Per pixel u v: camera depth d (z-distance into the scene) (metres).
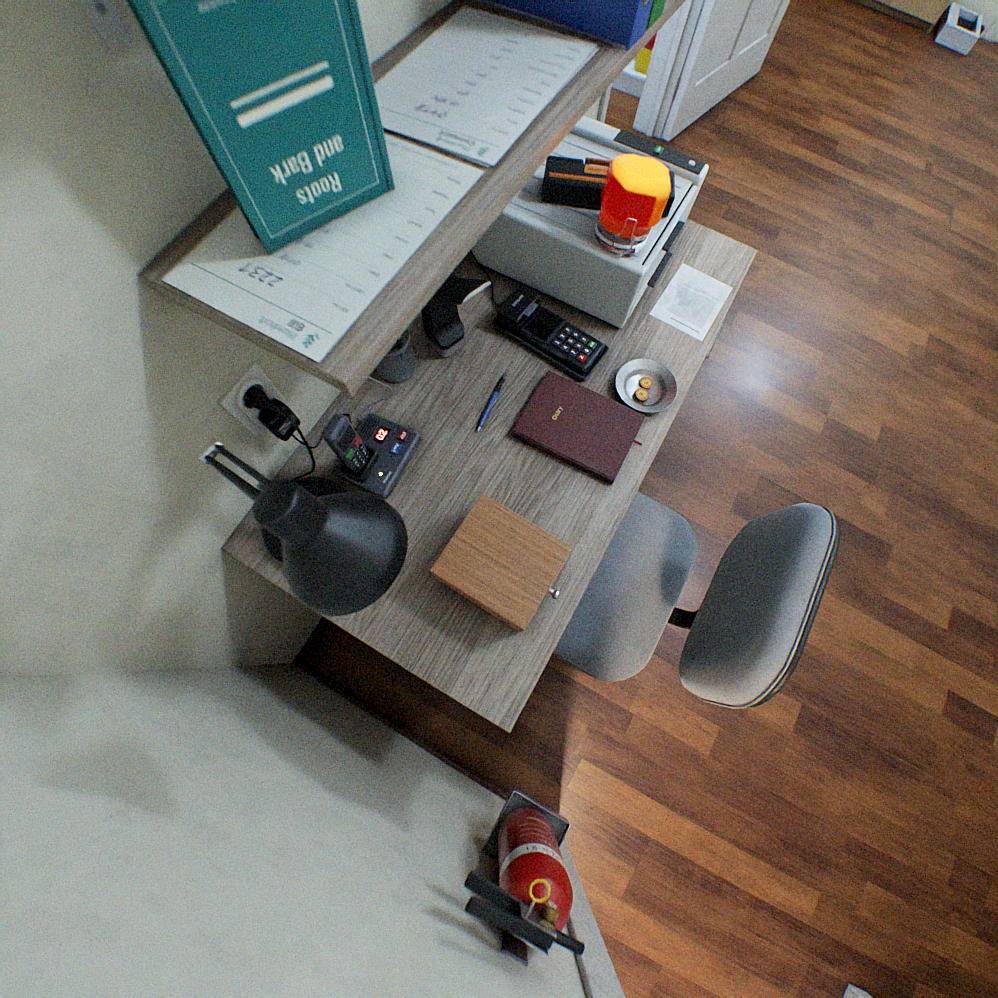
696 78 2.006
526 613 0.702
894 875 1.293
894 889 1.280
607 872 1.300
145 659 0.778
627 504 0.863
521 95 0.553
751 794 1.368
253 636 1.104
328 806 0.730
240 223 0.482
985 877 1.284
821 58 2.572
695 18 1.756
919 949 1.226
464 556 0.727
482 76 0.565
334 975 0.418
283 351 0.432
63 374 0.444
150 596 0.718
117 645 0.699
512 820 0.857
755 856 1.314
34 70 0.302
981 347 1.908
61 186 0.361
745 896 1.280
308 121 0.387
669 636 1.513
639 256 0.859
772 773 1.386
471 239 0.491
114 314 0.462
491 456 0.888
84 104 0.343
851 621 1.534
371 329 0.440
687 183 0.926
